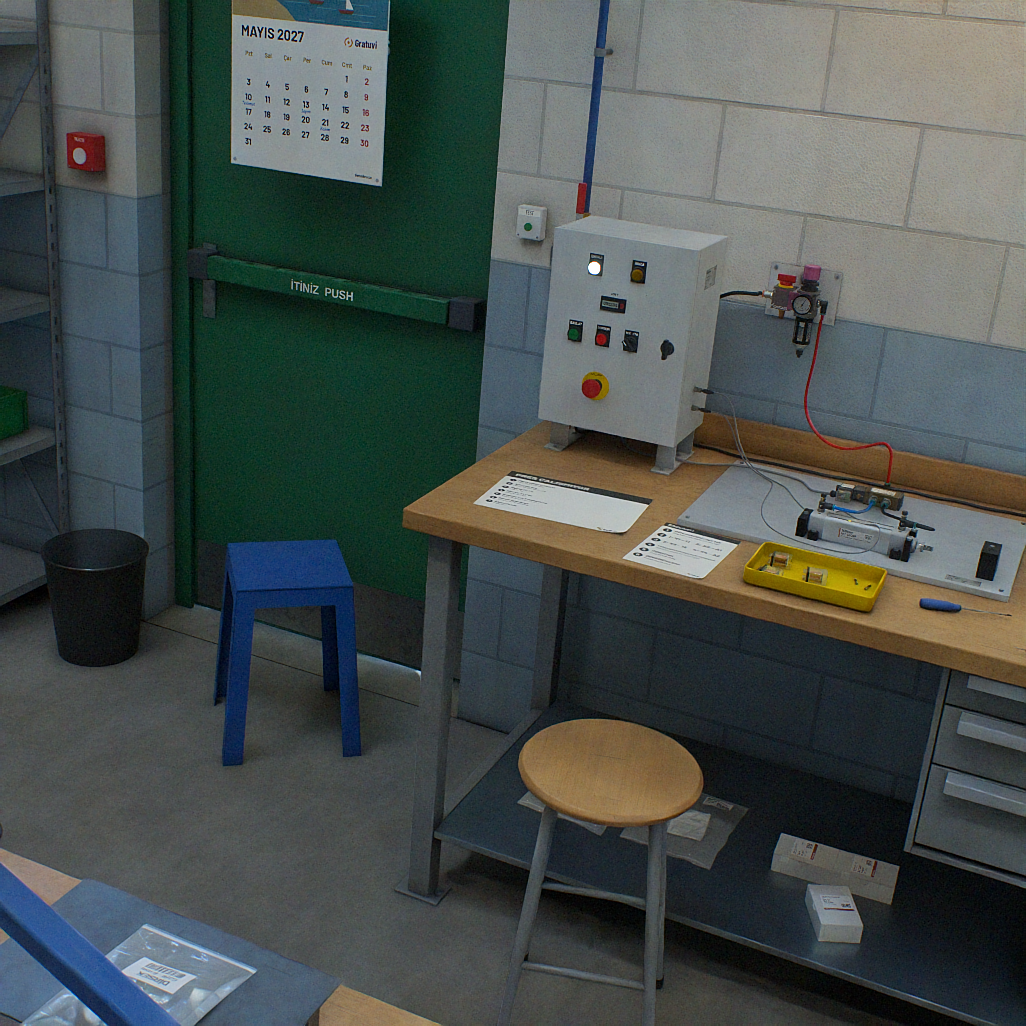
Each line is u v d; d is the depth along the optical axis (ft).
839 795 10.186
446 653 8.903
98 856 9.747
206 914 9.261
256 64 10.762
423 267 11.281
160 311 12.266
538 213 10.062
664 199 9.739
